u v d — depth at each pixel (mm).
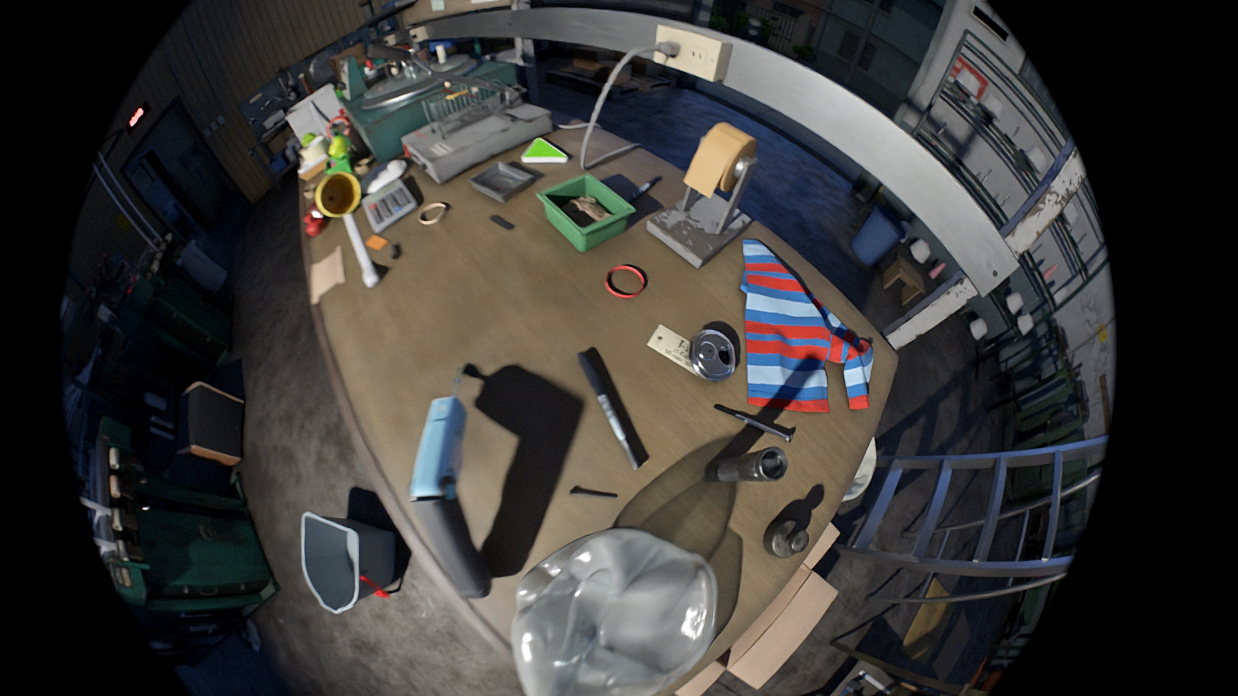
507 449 325
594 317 396
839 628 676
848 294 1410
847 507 931
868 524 680
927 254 1276
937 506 469
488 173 528
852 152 271
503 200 492
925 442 1007
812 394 339
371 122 483
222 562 456
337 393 347
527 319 395
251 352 1243
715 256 445
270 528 828
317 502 932
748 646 534
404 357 372
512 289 415
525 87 726
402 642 710
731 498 299
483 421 338
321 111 743
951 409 1068
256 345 1265
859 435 320
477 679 672
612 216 410
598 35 422
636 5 2086
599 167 543
